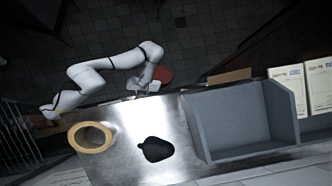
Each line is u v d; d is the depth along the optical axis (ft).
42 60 5.424
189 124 0.981
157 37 5.509
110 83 5.704
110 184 1.069
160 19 5.407
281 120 0.930
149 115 0.996
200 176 1.002
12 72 5.438
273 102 0.943
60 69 5.514
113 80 5.691
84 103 5.782
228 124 1.026
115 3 5.233
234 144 1.055
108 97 5.793
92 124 0.829
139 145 0.969
